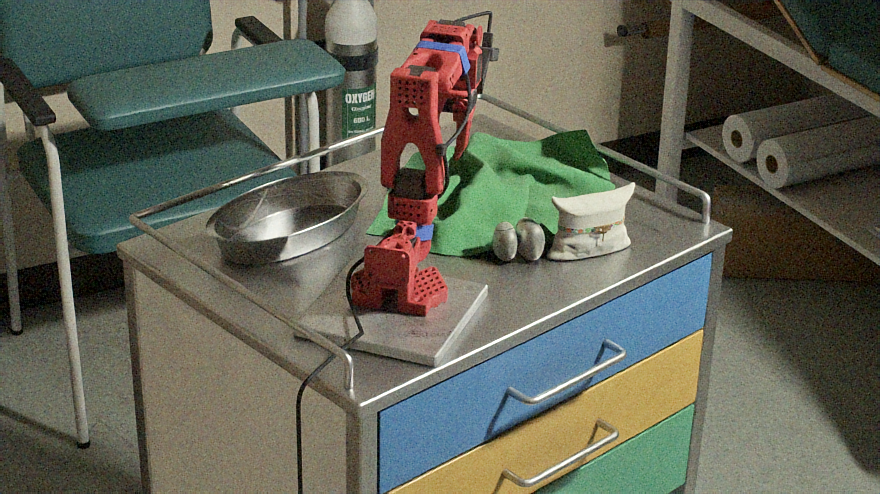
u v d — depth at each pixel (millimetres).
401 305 1862
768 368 3487
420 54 1894
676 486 2251
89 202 3056
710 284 2118
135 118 2844
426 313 1860
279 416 1873
